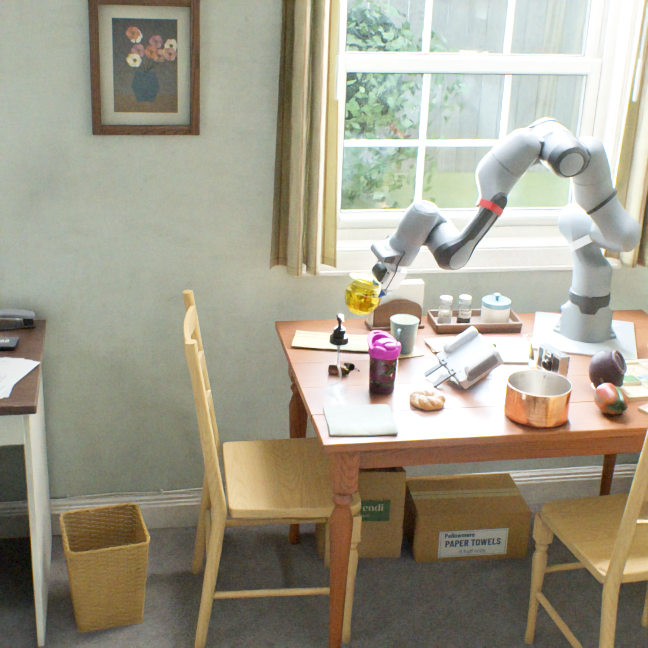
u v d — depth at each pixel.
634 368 3.126
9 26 2.985
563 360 3.020
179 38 3.073
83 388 3.417
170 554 3.498
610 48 3.392
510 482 3.668
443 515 3.459
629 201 3.402
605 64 3.408
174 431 3.530
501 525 3.503
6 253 3.214
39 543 2.997
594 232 3.165
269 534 3.628
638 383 3.022
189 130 3.158
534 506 3.861
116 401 3.454
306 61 3.012
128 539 3.277
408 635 3.170
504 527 3.507
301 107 3.054
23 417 2.778
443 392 2.939
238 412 3.548
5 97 3.052
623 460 3.902
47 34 3.011
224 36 3.101
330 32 3.100
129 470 3.552
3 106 3.060
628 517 2.567
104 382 3.422
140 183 3.212
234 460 3.166
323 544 3.495
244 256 3.355
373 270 3.089
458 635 3.179
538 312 3.499
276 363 3.508
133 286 3.324
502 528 3.508
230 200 3.281
